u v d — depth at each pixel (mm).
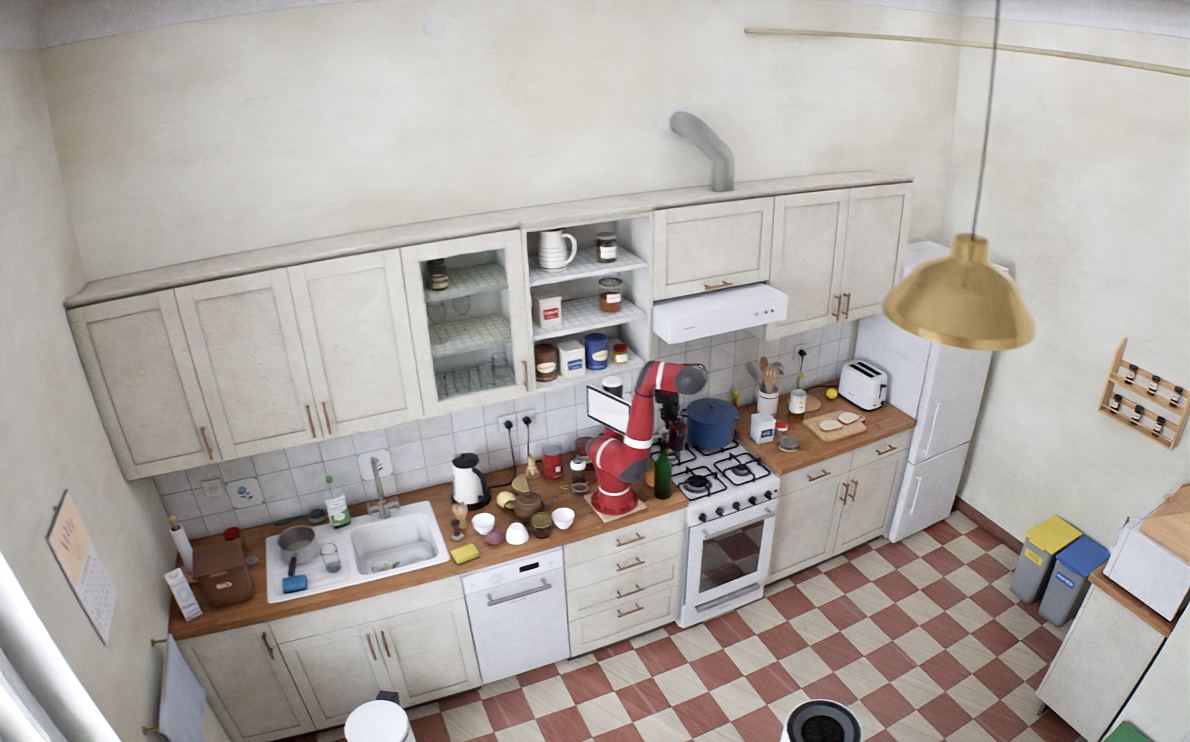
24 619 1328
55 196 1991
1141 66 1814
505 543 2810
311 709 2687
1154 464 2839
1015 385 3626
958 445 3801
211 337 2228
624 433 2787
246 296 2231
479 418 3146
